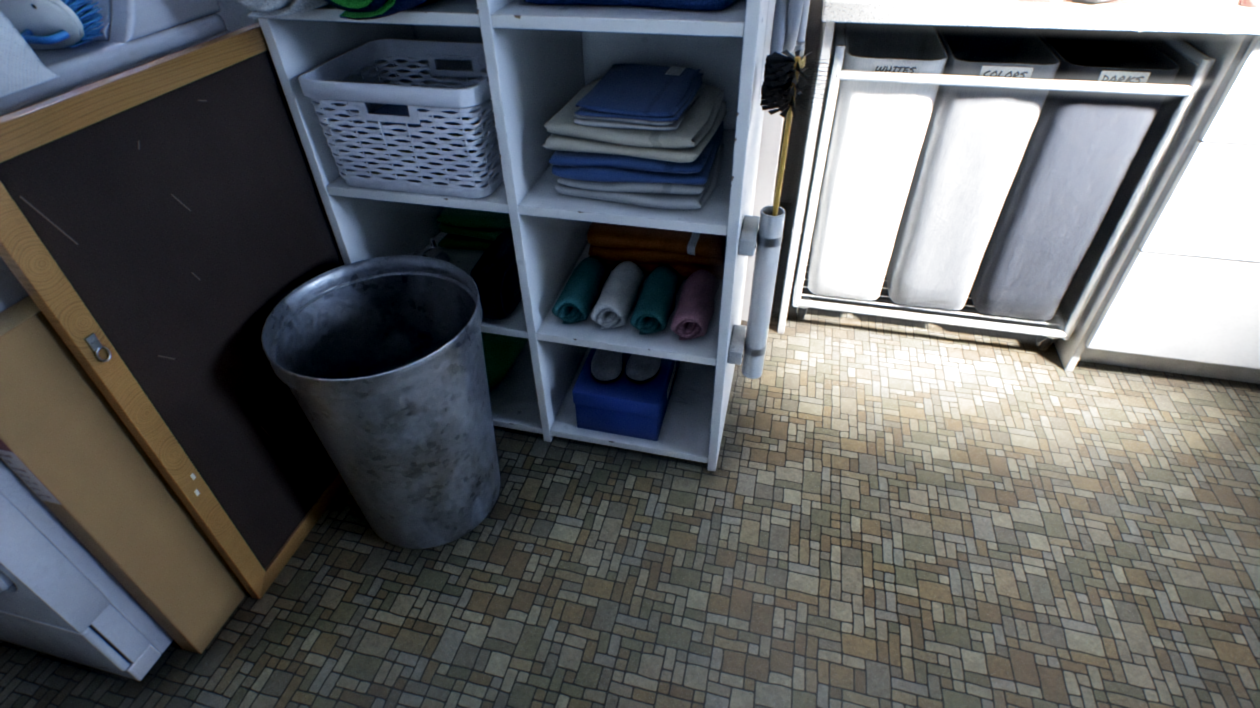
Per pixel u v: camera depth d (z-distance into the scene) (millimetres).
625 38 1338
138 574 1016
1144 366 1670
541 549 1310
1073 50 1581
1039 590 1214
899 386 1650
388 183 1193
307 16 1026
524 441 1538
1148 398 1594
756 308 1214
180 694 1110
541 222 1273
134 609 1073
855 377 1681
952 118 1424
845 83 1446
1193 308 1478
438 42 1260
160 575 1055
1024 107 1376
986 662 1115
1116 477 1411
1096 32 1548
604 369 1442
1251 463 1431
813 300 1949
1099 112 1346
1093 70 1303
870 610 1192
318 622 1203
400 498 1197
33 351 827
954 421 1551
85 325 852
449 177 1150
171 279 972
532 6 984
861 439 1515
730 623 1180
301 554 1316
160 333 966
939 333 1811
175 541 1075
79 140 820
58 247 813
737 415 1586
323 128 1153
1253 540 1284
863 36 1674
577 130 1077
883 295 1793
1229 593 1200
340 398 1001
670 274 1371
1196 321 1495
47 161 788
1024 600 1199
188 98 959
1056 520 1331
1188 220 1366
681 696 1085
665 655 1138
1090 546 1282
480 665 1133
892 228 1618
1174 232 1388
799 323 1864
